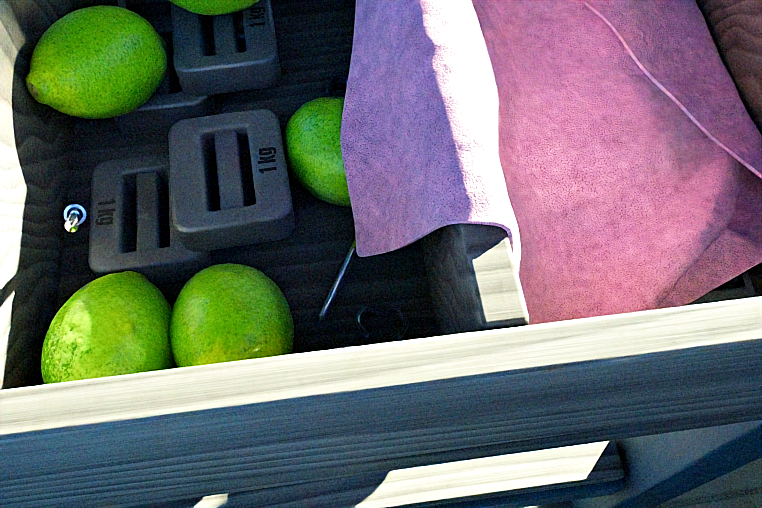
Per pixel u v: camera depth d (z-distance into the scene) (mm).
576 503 763
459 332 314
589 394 294
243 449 295
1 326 318
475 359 260
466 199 290
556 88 420
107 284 334
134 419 247
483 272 278
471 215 287
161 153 439
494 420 310
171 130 388
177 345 326
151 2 501
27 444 249
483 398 277
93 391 252
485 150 304
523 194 387
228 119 392
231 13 439
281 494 590
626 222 397
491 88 389
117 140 443
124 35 380
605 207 398
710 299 376
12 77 360
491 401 283
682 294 373
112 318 318
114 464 288
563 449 612
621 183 395
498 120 387
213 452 293
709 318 269
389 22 359
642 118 408
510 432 334
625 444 611
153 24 460
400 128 342
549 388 278
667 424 367
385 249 351
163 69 409
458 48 333
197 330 319
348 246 409
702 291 375
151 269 378
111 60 375
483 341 263
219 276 337
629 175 394
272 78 428
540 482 598
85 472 293
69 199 422
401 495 591
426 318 387
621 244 390
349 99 377
